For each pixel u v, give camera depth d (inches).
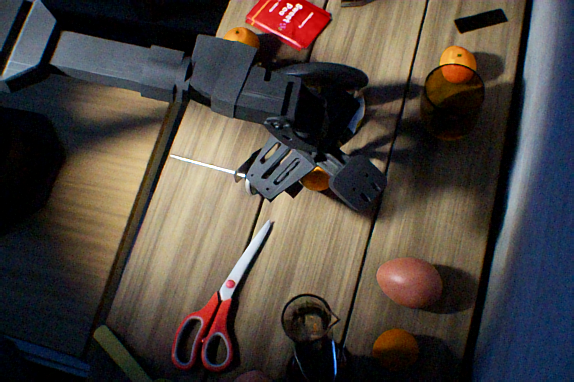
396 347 29.80
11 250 38.39
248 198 35.39
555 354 16.60
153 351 32.59
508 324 24.57
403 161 35.53
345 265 33.59
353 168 28.34
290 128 26.46
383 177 28.52
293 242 34.28
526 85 35.14
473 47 37.99
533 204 25.29
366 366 31.54
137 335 32.97
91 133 41.04
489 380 25.56
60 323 36.44
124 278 34.19
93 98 42.04
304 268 33.70
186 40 79.83
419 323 32.14
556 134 23.56
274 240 34.40
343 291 33.08
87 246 38.12
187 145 36.91
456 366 31.18
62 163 40.38
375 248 33.79
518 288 24.34
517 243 27.01
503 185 36.10
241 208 35.20
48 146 40.53
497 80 37.03
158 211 35.51
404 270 30.93
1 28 25.81
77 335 36.10
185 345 32.60
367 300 32.79
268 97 26.04
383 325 32.24
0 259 38.22
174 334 32.86
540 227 22.83
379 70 37.86
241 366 32.02
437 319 32.14
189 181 36.05
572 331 15.55
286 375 31.69
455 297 32.49
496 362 25.06
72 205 39.21
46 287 37.33
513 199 31.06
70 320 36.46
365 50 38.46
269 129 27.06
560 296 17.63
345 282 33.25
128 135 40.76
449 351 31.49
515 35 38.12
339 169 28.62
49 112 41.92
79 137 41.00
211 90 25.87
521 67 39.23
